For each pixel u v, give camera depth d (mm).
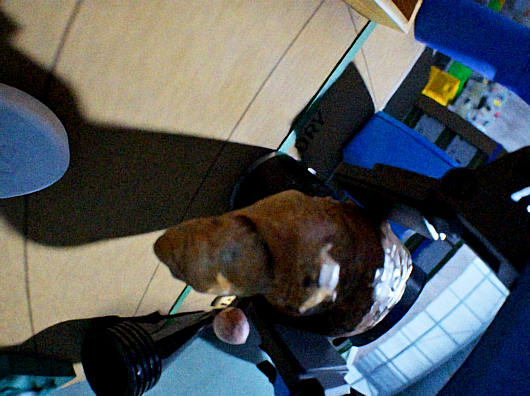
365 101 316
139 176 154
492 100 3233
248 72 156
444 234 62
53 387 189
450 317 3778
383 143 333
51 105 85
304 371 59
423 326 4074
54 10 59
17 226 104
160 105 130
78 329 211
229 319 505
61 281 156
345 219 78
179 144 161
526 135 2879
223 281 58
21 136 65
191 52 119
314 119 259
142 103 121
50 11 58
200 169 194
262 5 122
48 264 137
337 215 72
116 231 170
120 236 177
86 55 82
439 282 3851
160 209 191
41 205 110
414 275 165
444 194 50
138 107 121
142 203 173
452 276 3701
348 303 75
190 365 548
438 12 216
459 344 3563
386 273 74
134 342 217
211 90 147
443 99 2224
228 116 174
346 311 76
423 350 3994
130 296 245
